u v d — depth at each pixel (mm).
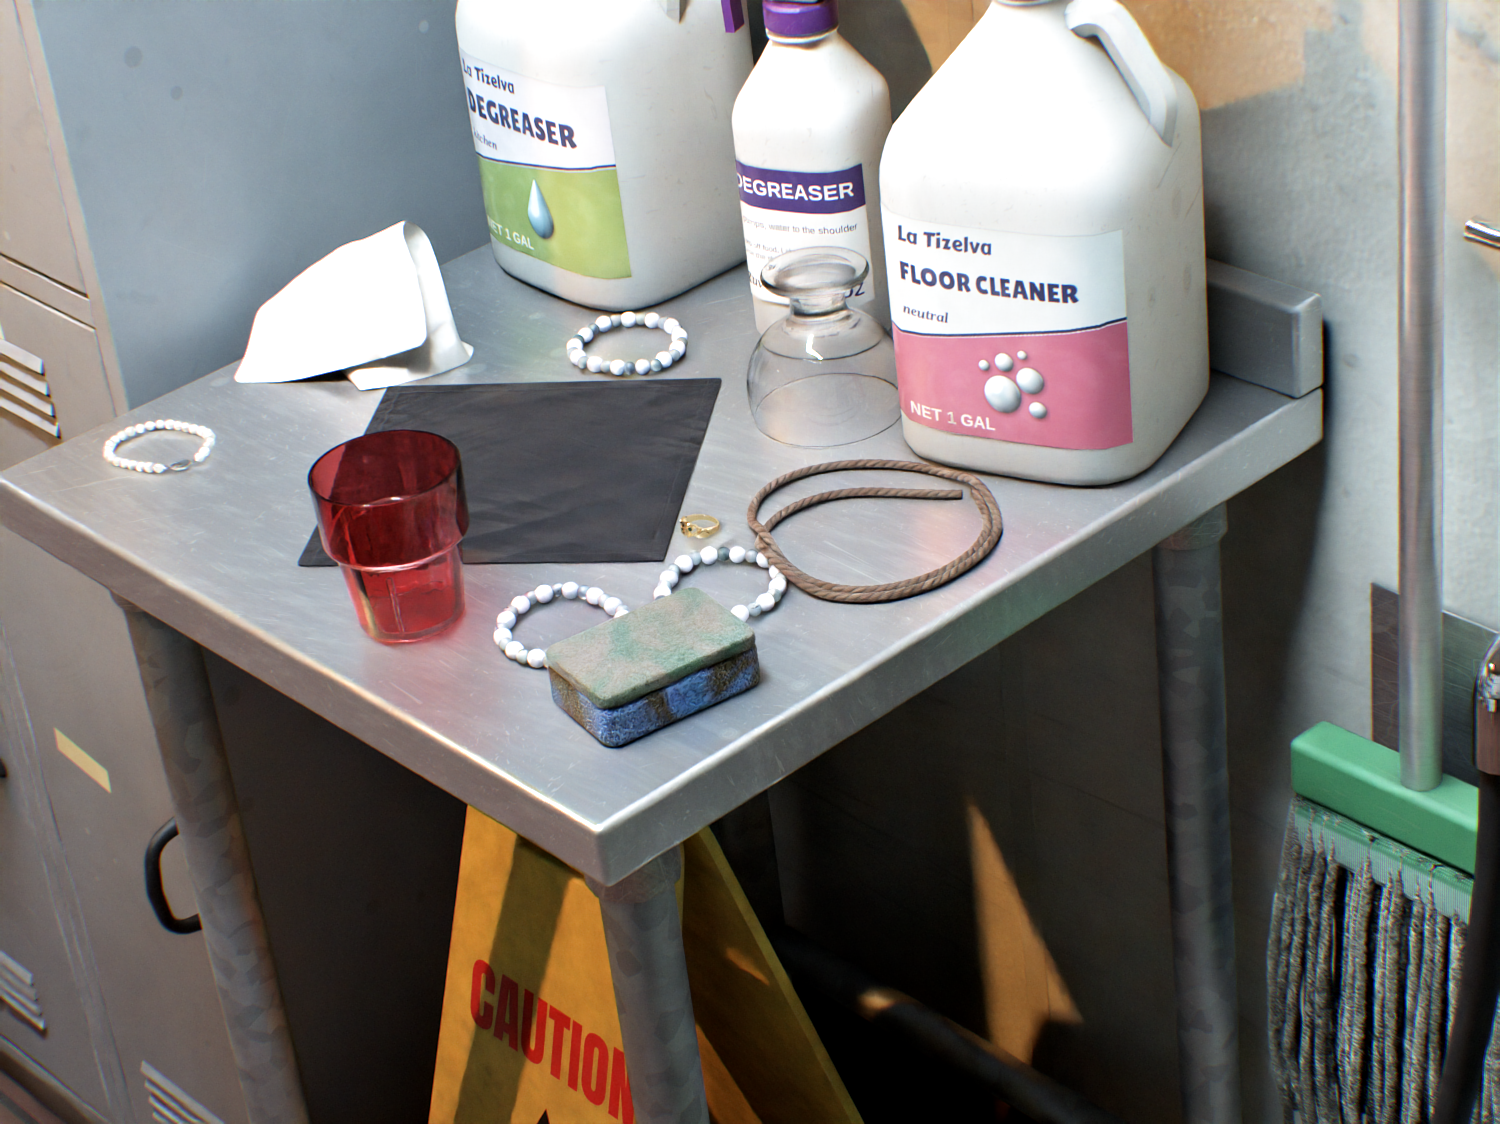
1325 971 1938
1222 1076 2100
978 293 1738
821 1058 2152
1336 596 1937
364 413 1955
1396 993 1897
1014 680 2220
